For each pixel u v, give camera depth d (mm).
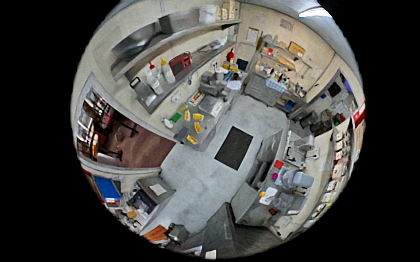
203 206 1178
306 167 740
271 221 415
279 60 1301
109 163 944
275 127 2048
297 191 557
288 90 1589
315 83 1212
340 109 786
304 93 1423
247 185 1140
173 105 1125
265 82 1737
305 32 639
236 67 1565
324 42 430
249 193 913
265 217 493
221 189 1396
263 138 1920
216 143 1878
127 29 197
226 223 541
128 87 477
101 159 673
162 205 791
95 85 174
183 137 1072
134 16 157
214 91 1283
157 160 1616
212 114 1187
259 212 569
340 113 850
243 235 261
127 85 461
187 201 1214
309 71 1168
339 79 562
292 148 811
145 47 314
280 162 891
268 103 2184
